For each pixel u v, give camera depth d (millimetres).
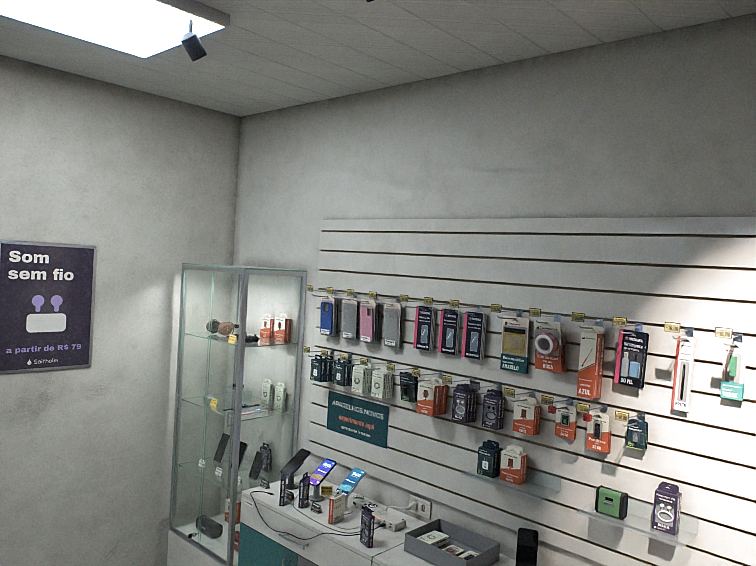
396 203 2879
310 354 3273
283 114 3462
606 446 2133
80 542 3207
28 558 3026
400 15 2081
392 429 2849
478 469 2417
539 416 2331
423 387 2604
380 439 2895
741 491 1885
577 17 2010
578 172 2276
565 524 2269
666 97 2070
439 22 2120
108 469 3290
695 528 1971
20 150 2879
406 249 2810
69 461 3138
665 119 2071
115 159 3206
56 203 3010
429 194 2748
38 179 2944
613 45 2195
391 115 2910
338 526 2629
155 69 2873
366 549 2433
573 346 2259
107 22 2190
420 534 2514
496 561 2392
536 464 2352
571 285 2268
